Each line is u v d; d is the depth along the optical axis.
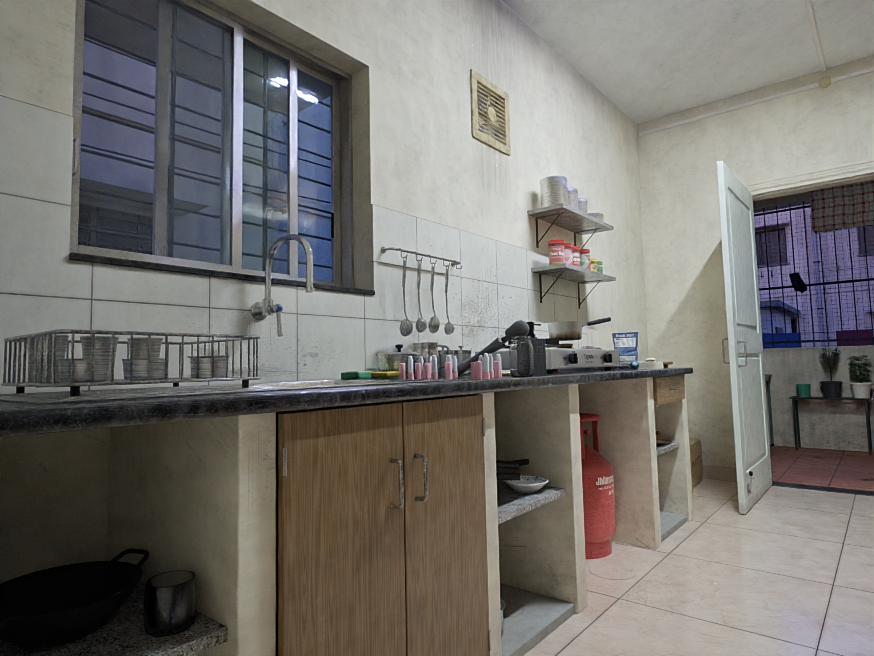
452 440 1.431
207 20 1.773
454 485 1.425
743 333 3.407
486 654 1.482
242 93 1.822
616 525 2.708
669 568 2.346
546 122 3.291
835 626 1.811
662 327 4.343
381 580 1.205
